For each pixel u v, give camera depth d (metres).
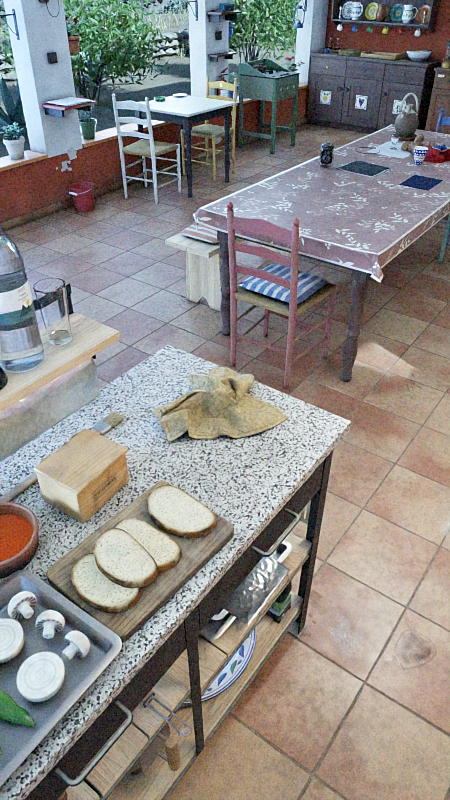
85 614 0.910
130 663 0.876
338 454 2.558
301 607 1.803
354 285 2.653
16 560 0.976
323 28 7.322
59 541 1.062
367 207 2.937
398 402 2.857
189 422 1.305
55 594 0.939
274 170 6.028
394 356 3.188
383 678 1.752
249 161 6.303
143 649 0.894
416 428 2.699
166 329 3.419
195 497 1.150
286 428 1.319
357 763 1.560
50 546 1.053
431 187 3.211
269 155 6.503
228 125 5.361
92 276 3.995
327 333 3.058
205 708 1.530
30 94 4.495
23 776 0.748
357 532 2.209
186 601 0.963
